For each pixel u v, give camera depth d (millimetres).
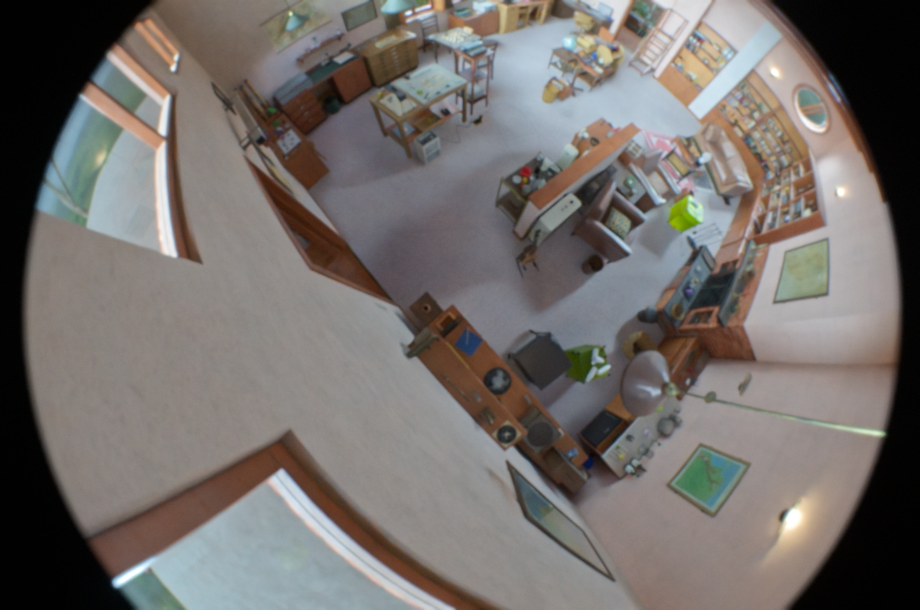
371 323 1709
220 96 1598
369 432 725
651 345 3339
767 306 1660
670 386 1026
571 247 3658
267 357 548
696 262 3249
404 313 3498
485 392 2134
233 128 1544
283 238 1241
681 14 1804
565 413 3482
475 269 3630
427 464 863
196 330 364
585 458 2678
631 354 3301
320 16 2039
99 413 82
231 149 1203
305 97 3052
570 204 2984
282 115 3048
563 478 2253
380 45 3053
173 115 556
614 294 3608
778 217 2193
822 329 807
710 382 2458
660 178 3222
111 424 97
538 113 3852
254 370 474
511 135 3804
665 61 3331
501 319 3580
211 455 243
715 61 2157
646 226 3696
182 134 577
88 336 98
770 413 436
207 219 596
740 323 1980
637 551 1498
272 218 1266
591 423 3367
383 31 3091
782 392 1273
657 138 3854
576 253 3651
